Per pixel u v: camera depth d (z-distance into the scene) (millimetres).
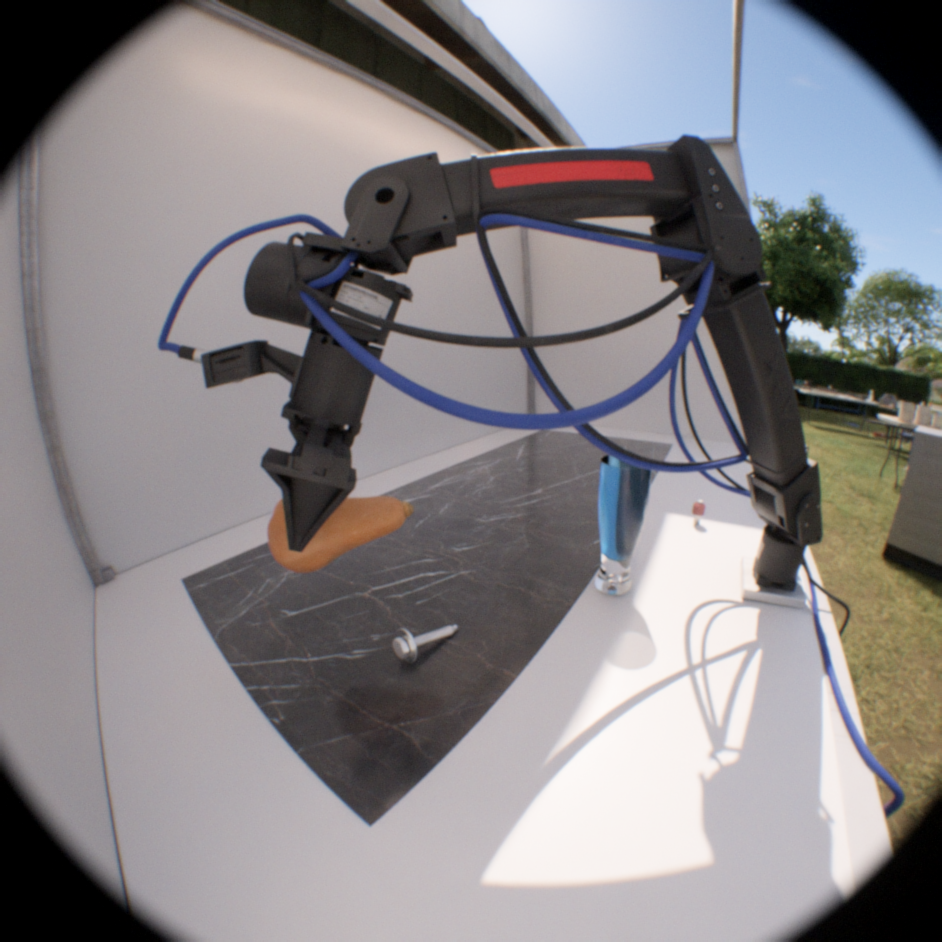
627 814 144
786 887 72
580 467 825
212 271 451
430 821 152
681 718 207
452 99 879
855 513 1903
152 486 434
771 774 137
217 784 148
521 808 160
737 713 195
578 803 159
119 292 328
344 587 409
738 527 486
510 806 162
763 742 163
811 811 102
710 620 307
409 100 635
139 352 382
